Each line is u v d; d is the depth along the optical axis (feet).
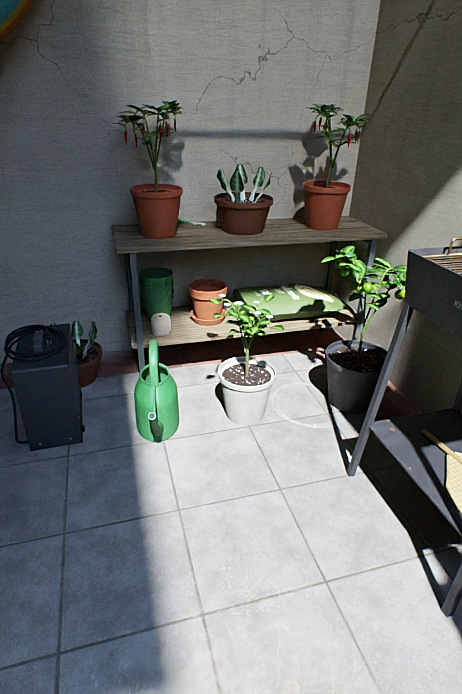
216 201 5.320
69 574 3.506
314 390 5.826
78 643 3.068
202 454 4.724
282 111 5.647
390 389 5.893
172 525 3.929
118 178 5.490
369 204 6.051
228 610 3.290
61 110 4.998
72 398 4.528
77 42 4.752
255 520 4.001
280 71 5.424
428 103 4.797
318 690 2.860
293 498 4.236
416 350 5.451
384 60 5.414
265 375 5.118
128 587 3.425
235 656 3.020
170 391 4.776
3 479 4.345
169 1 4.803
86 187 5.439
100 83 4.979
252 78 5.376
